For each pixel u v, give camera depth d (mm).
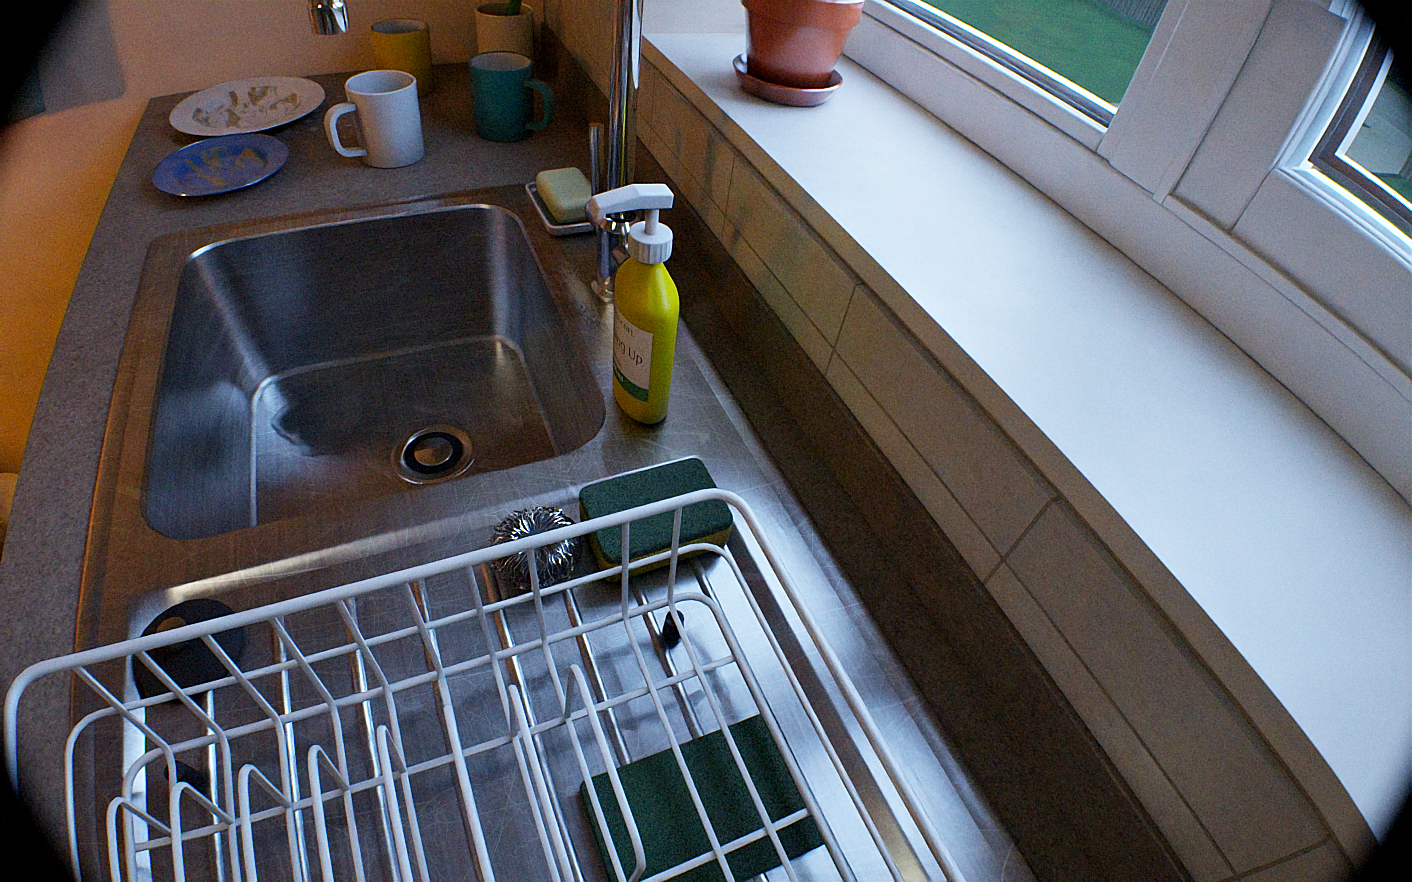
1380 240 350
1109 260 505
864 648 443
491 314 853
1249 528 329
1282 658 277
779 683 426
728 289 646
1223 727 282
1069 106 539
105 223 663
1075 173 534
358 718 375
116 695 353
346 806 323
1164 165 463
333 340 788
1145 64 459
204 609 395
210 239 657
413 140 786
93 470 455
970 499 412
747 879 341
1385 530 342
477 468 729
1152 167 472
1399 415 356
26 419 1129
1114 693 338
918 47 656
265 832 327
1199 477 350
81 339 542
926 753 399
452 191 764
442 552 458
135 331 552
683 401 579
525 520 451
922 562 463
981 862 359
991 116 597
